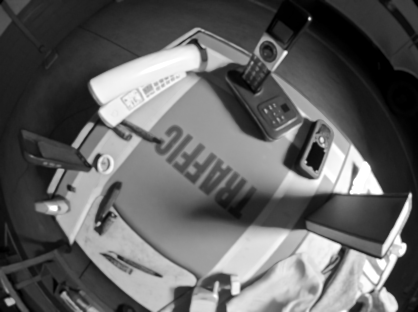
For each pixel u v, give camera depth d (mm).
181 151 262
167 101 278
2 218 788
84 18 1376
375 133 1077
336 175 256
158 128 268
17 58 705
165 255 230
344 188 253
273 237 237
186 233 238
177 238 236
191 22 1263
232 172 256
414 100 615
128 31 1257
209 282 221
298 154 260
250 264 228
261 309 203
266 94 249
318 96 1117
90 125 273
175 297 215
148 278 222
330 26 1413
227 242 236
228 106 277
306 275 208
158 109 275
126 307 739
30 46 821
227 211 245
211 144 264
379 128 1092
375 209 124
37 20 592
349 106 1117
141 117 272
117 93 184
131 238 236
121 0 1453
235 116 273
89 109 1077
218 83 286
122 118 256
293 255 228
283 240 235
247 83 248
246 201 248
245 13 1319
